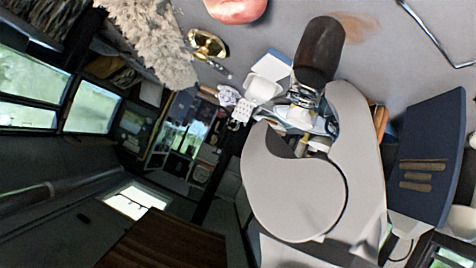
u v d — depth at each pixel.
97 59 1.392
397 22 0.140
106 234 1.107
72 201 1.160
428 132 0.199
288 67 0.350
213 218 2.112
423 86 0.199
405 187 0.216
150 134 2.710
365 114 0.076
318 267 0.058
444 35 0.102
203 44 0.430
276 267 0.069
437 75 0.159
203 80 0.788
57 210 0.937
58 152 1.371
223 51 0.421
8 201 0.525
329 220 0.059
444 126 0.164
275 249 0.077
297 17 0.228
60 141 1.453
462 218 0.139
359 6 0.154
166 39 0.417
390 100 0.295
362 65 0.255
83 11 0.678
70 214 1.020
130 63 1.788
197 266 1.013
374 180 0.056
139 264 0.786
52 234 0.716
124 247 0.844
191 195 2.738
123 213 1.505
